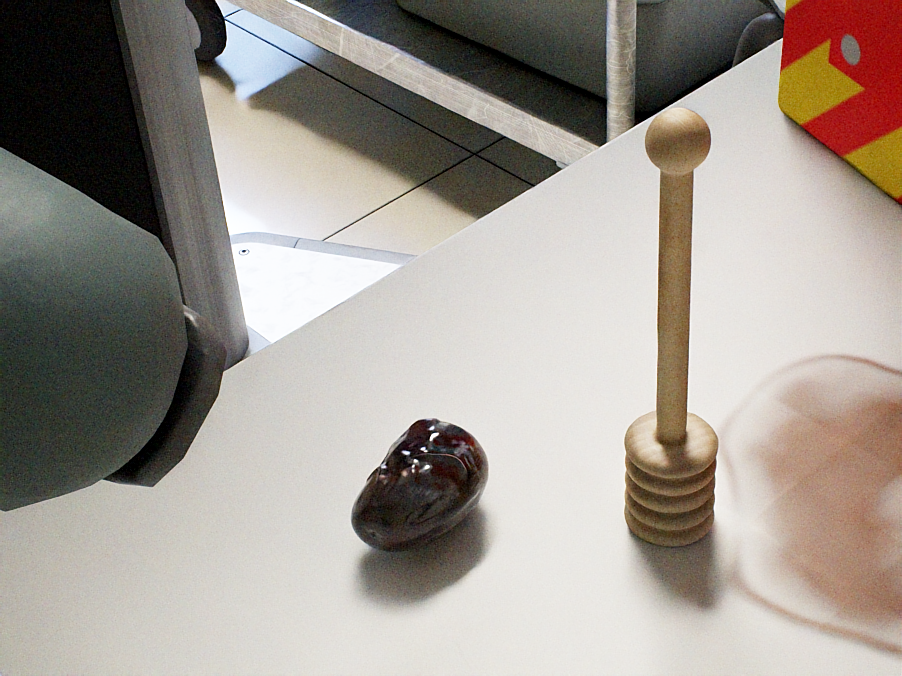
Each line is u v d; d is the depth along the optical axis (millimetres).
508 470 395
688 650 351
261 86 1934
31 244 88
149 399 92
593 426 405
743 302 438
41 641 363
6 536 388
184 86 987
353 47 1688
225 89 1933
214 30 1926
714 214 469
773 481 386
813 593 360
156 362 92
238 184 1782
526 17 1596
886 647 348
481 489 375
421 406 414
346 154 1816
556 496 388
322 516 387
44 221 90
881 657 347
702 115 508
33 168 95
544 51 1607
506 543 377
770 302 438
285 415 414
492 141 1820
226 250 1079
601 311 439
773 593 362
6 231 88
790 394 410
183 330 96
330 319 442
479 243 465
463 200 1737
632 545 375
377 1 1765
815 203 470
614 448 399
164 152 998
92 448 90
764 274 447
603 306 440
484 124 1597
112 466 94
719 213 469
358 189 1763
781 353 422
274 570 375
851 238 457
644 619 358
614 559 372
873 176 472
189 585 373
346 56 1705
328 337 437
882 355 419
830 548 370
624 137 502
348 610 364
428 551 376
